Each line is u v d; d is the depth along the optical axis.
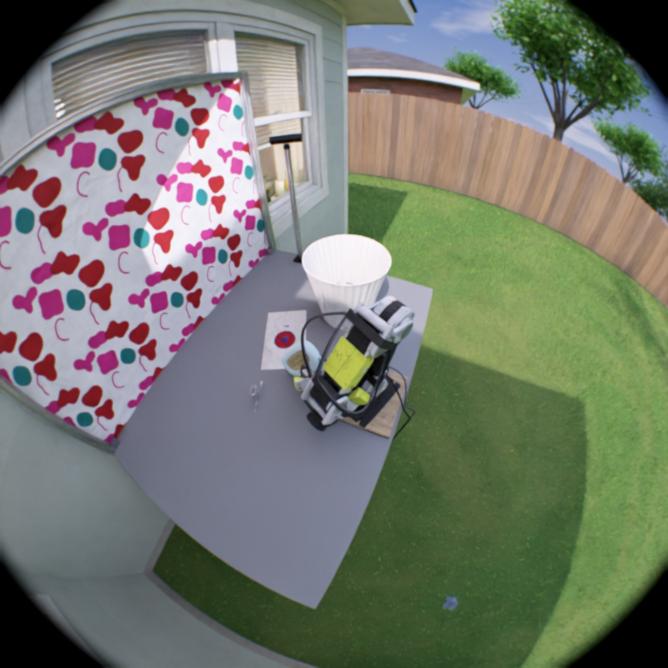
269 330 0.888
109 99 0.211
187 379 0.760
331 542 0.467
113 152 0.334
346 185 1.990
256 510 0.515
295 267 1.124
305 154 1.333
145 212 0.524
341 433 0.653
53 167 0.193
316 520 0.505
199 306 0.886
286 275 1.088
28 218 0.187
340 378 0.439
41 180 0.178
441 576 0.815
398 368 0.779
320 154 1.386
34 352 0.287
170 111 0.411
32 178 0.149
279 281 1.063
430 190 3.920
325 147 1.391
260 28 0.446
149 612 0.373
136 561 0.636
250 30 0.423
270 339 0.862
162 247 0.634
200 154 0.603
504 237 2.922
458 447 1.305
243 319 0.927
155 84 0.293
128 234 0.500
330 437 0.647
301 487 0.560
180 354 0.827
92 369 0.487
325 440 0.641
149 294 0.645
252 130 0.724
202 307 0.904
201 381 0.757
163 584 0.682
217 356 0.820
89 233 0.380
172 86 0.342
